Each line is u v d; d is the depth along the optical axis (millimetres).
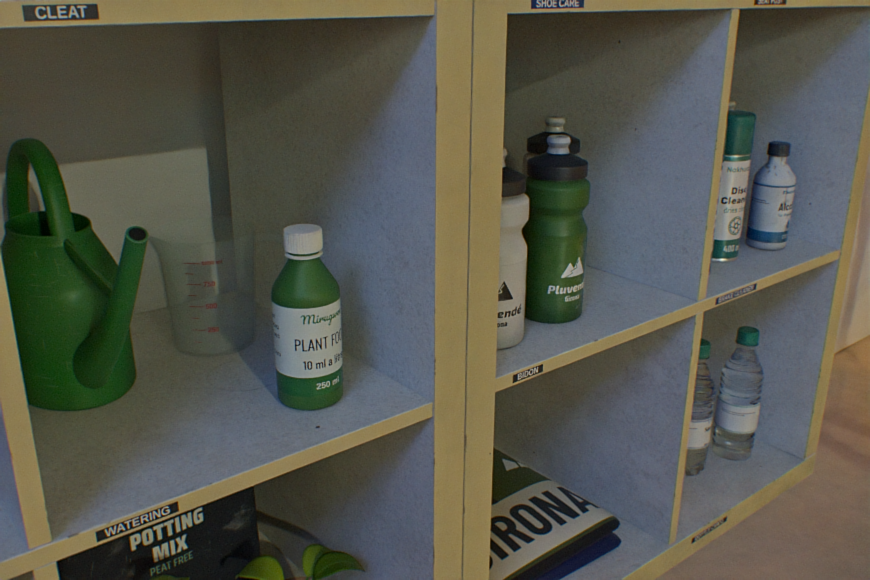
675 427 1094
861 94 1164
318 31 797
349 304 859
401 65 711
